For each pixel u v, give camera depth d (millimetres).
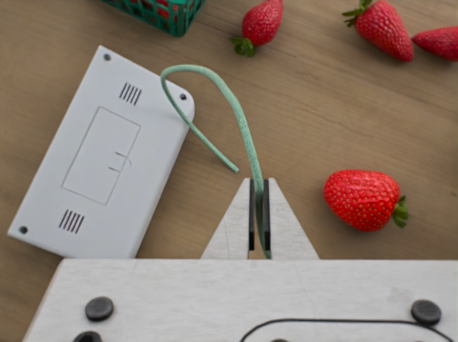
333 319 104
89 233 312
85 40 377
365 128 372
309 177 360
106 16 383
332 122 372
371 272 115
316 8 395
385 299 109
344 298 109
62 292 113
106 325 105
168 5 331
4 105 360
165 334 103
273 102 373
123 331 104
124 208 323
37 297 329
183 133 347
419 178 365
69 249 307
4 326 323
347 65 384
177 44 380
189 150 360
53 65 370
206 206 350
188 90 371
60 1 383
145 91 336
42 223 302
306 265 118
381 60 387
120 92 330
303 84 378
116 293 113
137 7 361
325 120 372
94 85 323
